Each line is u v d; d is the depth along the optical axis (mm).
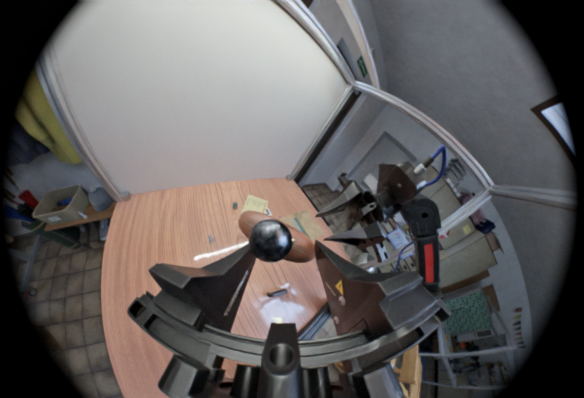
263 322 262
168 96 159
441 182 818
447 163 802
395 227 1335
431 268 102
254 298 319
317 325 291
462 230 550
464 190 610
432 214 101
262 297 334
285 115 489
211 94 245
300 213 759
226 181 633
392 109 1309
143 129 164
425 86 428
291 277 445
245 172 671
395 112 1288
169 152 292
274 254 68
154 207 304
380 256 118
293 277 449
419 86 496
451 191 701
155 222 278
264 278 394
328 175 2661
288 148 704
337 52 237
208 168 486
